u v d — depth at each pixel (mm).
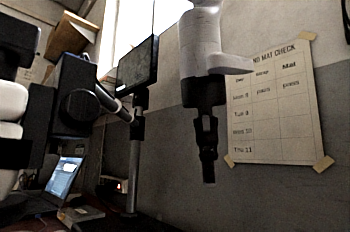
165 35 830
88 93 229
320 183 357
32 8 2069
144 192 754
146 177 761
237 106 507
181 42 297
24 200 201
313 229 354
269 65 462
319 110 377
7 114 185
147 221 577
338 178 340
